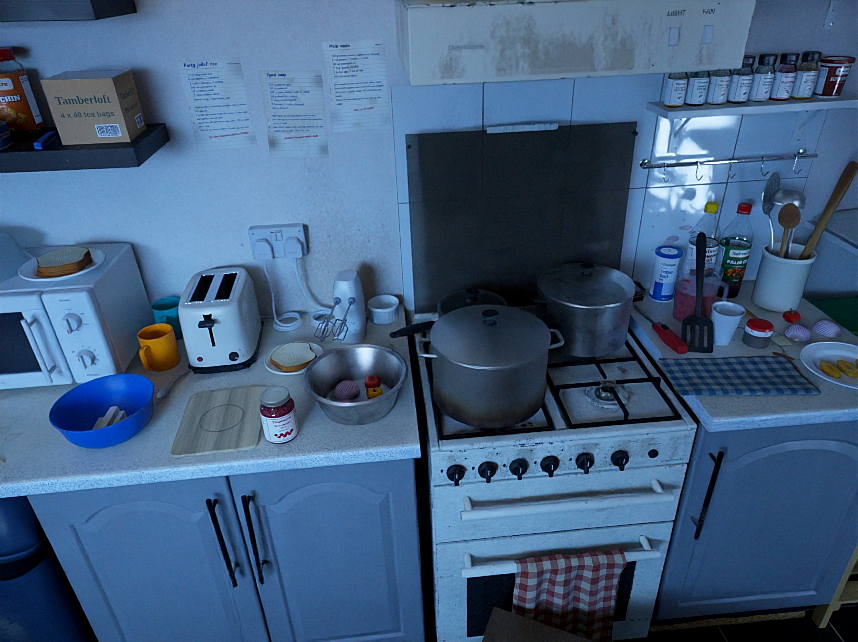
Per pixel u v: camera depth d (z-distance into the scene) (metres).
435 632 1.874
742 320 1.673
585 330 1.490
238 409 1.382
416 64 1.034
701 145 1.643
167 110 1.470
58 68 1.405
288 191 1.596
